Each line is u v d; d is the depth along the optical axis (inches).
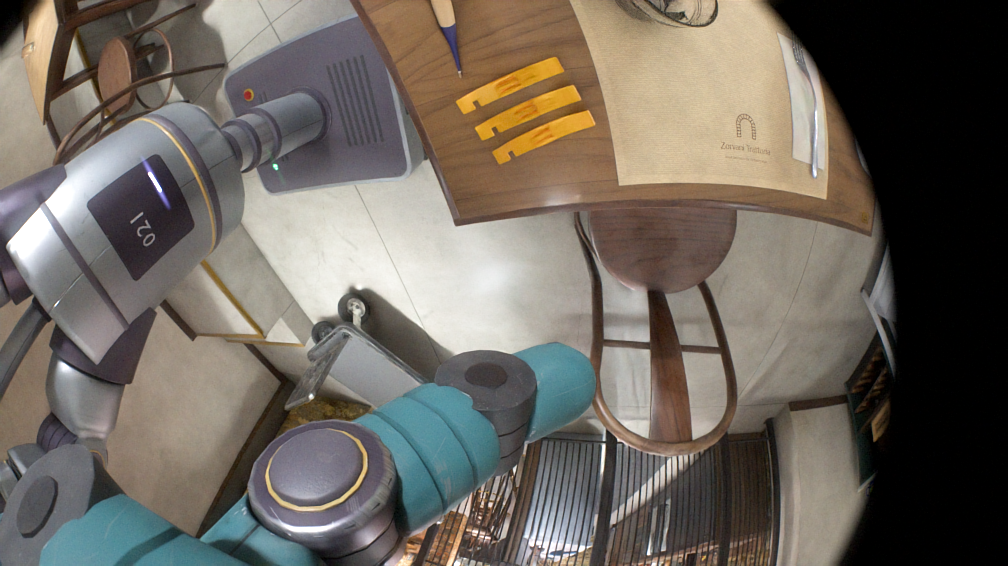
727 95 4.06
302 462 2.27
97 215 9.47
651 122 7.28
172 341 88.51
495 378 3.36
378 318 74.03
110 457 63.27
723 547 30.58
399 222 50.83
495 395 3.13
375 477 2.26
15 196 4.79
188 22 24.61
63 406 10.04
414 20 7.75
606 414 19.63
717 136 5.74
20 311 36.91
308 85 26.06
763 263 23.67
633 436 17.83
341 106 27.50
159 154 12.10
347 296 66.88
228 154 16.35
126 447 69.42
